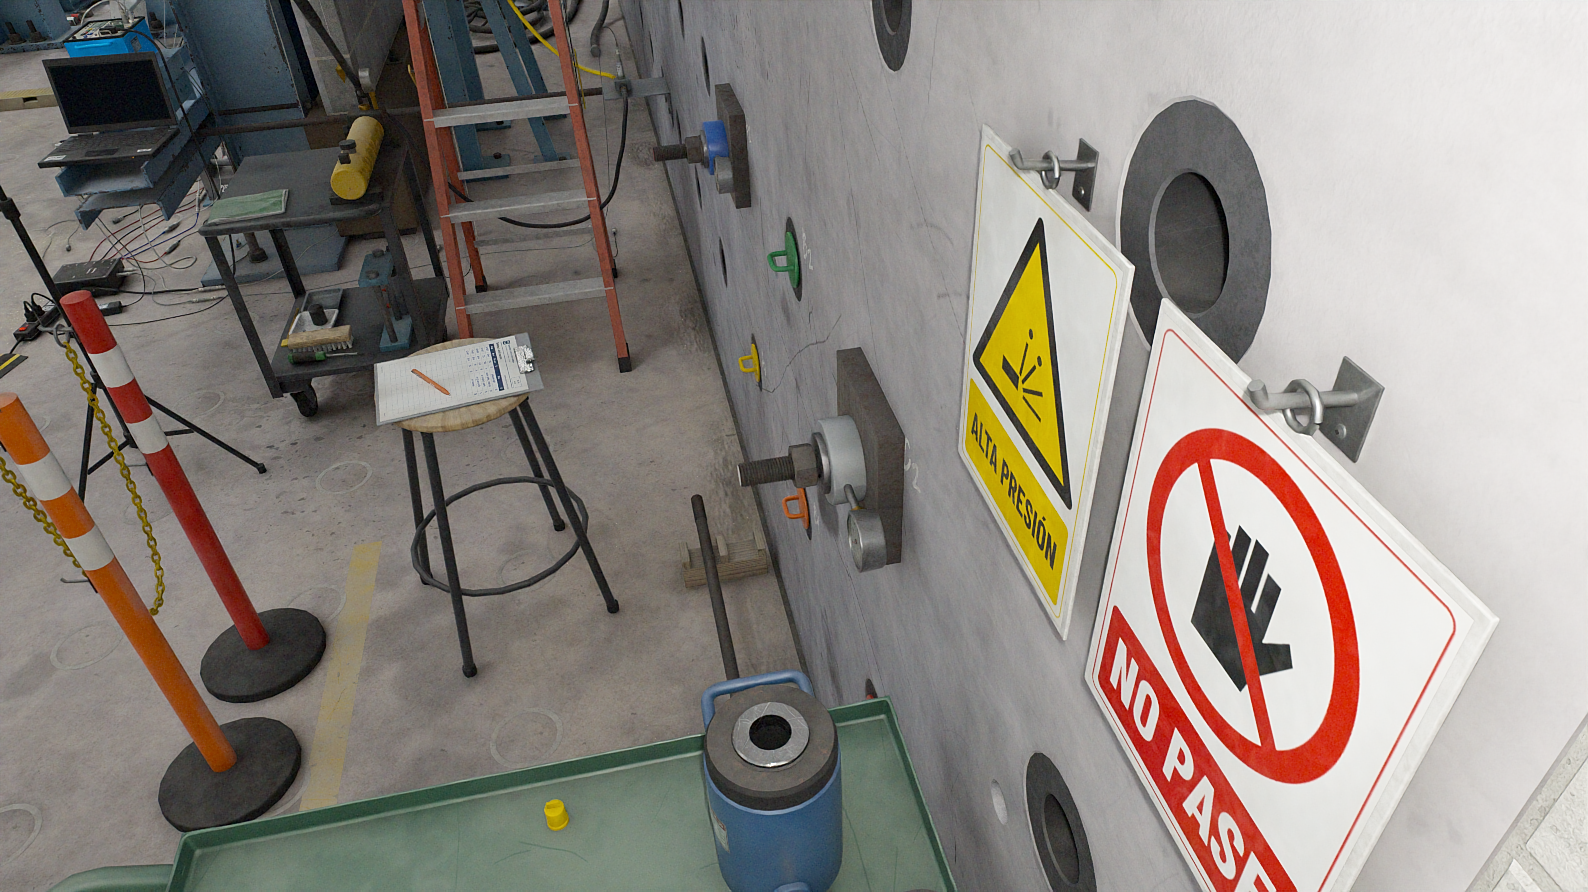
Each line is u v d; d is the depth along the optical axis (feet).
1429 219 1.084
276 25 11.574
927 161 2.743
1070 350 1.828
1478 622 0.995
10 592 8.158
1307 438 1.214
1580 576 0.970
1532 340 0.982
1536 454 0.998
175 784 6.516
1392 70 1.102
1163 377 1.518
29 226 13.906
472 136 14.435
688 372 10.344
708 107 7.933
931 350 2.981
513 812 3.197
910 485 3.476
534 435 6.787
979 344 2.305
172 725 7.035
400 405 6.413
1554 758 1.032
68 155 10.343
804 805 2.621
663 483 8.936
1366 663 1.166
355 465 9.314
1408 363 1.145
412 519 8.681
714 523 8.488
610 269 10.103
